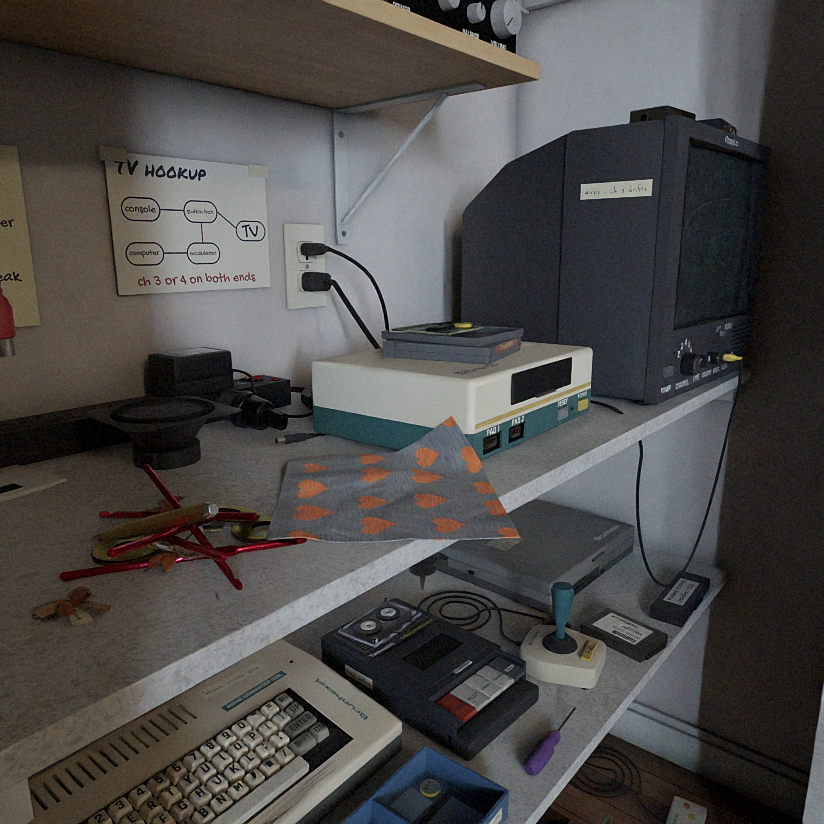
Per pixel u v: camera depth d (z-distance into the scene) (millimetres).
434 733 774
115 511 515
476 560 1125
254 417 728
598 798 1234
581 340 873
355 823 647
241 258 860
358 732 730
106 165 714
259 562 430
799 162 1017
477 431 601
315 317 977
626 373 840
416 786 714
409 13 607
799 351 1062
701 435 1182
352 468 592
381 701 830
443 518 494
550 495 1401
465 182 1203
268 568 422
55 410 715
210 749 675
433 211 1146
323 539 455
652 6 1108
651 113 828
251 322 892
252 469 612
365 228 1028
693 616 1050
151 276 771
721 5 1045
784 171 1031
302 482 557
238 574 414
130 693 309
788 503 1112
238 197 844
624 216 807
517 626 1020
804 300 1045
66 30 599
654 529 1269
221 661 347
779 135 1027
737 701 1227
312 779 668
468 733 758
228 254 844
